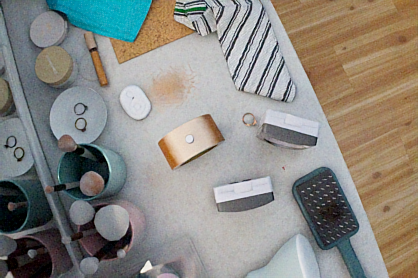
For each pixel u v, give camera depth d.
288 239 0.603
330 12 1.423
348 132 1.384
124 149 0.614
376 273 0.598
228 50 0.625
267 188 0.530
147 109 0.608
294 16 1.421
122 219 0.433
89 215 0.444
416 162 1.375
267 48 0.625
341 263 0.600
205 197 0.608
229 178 0.611
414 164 1.374
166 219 0.605
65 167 0.535
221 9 0.600
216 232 0.604
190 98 0.622
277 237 0.603
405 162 1.375
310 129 0.537
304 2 1.426
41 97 0.621
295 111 0.620
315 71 1.403
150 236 0.603
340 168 0.613
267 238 0.603
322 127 0.618
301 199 0.592
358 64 1.406
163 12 0.631
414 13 1.427
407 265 1.341
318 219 0.588
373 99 1.395
